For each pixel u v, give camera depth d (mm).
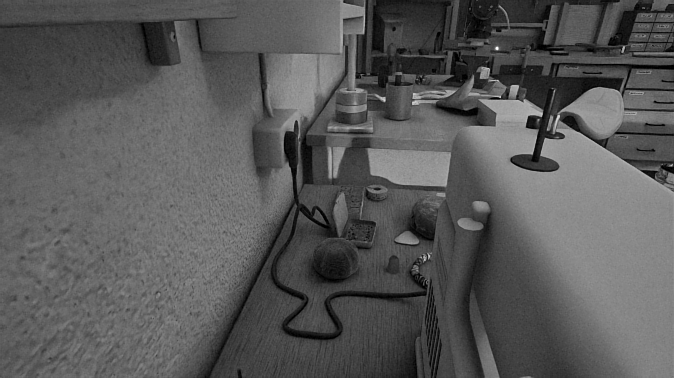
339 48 370
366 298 530
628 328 112
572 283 133
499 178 218
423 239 668
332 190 849
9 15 118
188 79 369
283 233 683
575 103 2287
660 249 150
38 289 217
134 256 302
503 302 174
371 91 1339
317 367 426
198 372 427
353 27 709
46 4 131
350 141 867
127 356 300
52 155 221
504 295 173
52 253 225
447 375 285
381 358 438
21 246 205
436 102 1124
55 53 219
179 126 358
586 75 2348
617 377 101
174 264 363
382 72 1378
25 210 206
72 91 233
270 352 445
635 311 119
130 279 299
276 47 377
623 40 2580
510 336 163
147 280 321
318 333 463
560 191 198
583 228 164
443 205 342
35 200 212
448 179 330
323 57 1152
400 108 969
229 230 494
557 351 122
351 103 875
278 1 359
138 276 309
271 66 635
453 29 2496
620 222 169
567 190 199
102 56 256
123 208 286
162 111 329
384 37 2650
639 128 2446
